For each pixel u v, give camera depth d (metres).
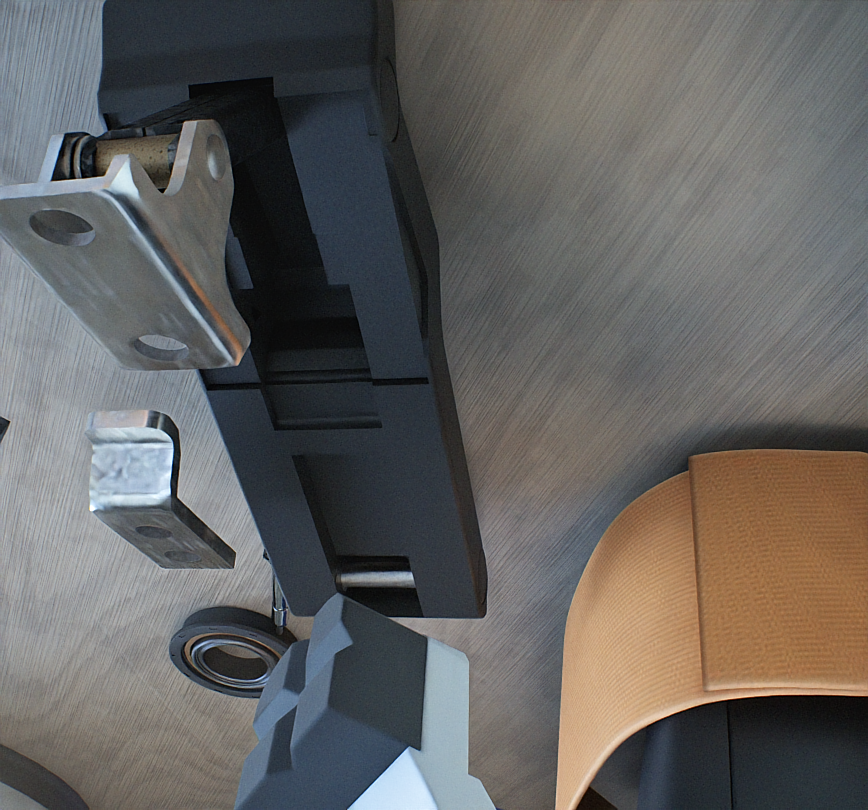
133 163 0.102
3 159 0.189
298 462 0.201
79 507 0.258
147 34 0.154
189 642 0.284
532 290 0.197
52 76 0.176
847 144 0.168
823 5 0.153
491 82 0.169
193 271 0.115
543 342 0.205
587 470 0.228
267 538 0.214
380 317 0.174
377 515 0.213
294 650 0.115
